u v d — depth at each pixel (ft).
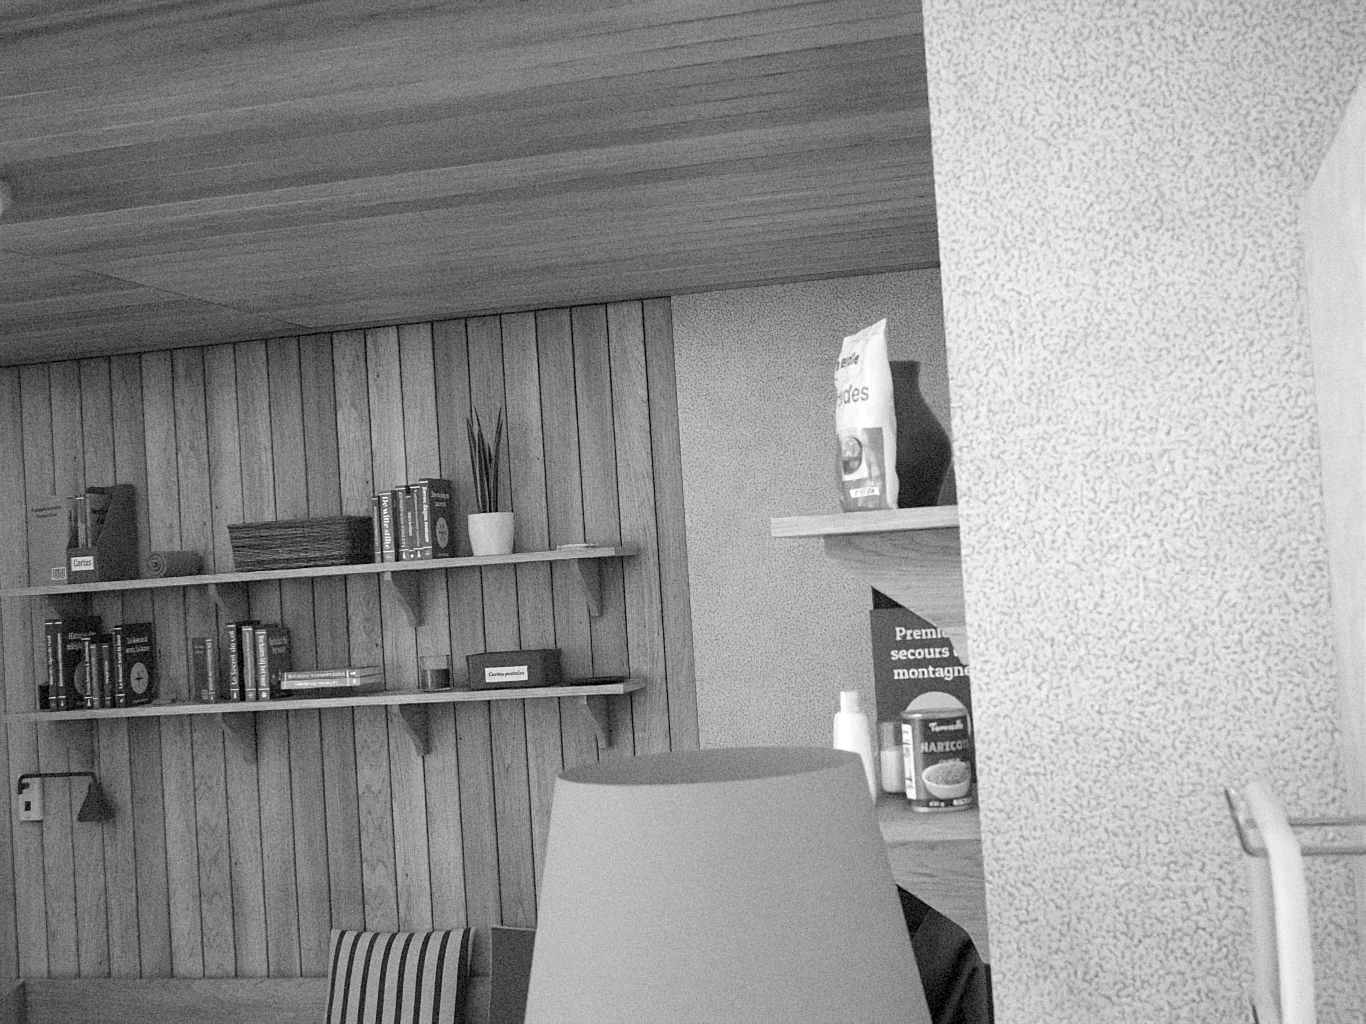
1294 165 5.574
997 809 5.765
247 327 15.001
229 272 12.442
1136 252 5.692
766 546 14.522
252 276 12.665
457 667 15.196
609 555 14.144
